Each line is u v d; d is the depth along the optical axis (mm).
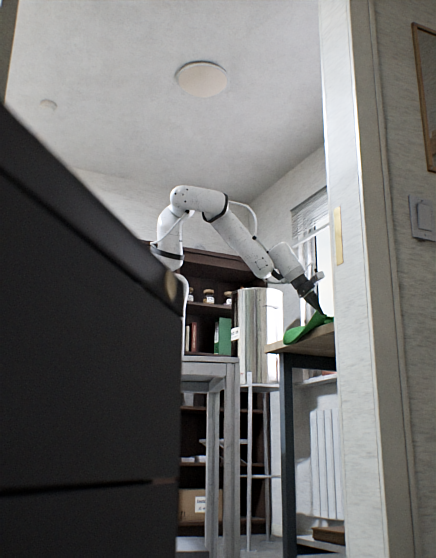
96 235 320
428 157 1615
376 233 1446
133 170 4678
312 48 3282
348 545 1328
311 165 4373
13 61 3415
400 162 1578
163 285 428
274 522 4142
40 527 248
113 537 318
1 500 222
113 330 335
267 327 3777
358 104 1549
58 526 262
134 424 357
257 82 3580
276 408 4337
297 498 3926
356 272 1444
